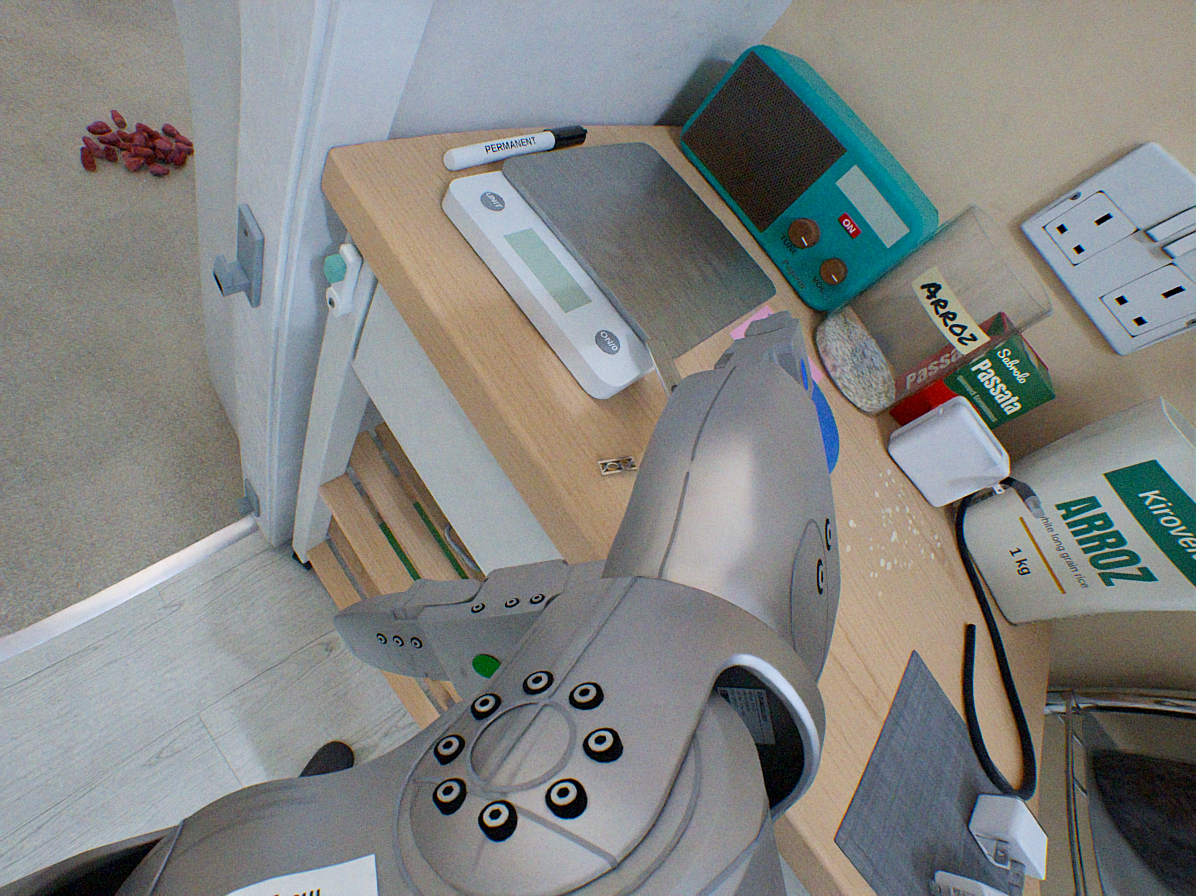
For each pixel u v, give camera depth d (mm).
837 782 282
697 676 74
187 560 902
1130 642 474
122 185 1124
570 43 366
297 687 912
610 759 61
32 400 867
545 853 53
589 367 303
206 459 997
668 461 121
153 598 848
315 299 443
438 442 373
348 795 71
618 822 55
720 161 485
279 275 404
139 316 1030
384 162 321
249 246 405
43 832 674
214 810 67
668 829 56
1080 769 555
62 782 696
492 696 76
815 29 455
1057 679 534
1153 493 338
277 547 1002
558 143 396
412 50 279
